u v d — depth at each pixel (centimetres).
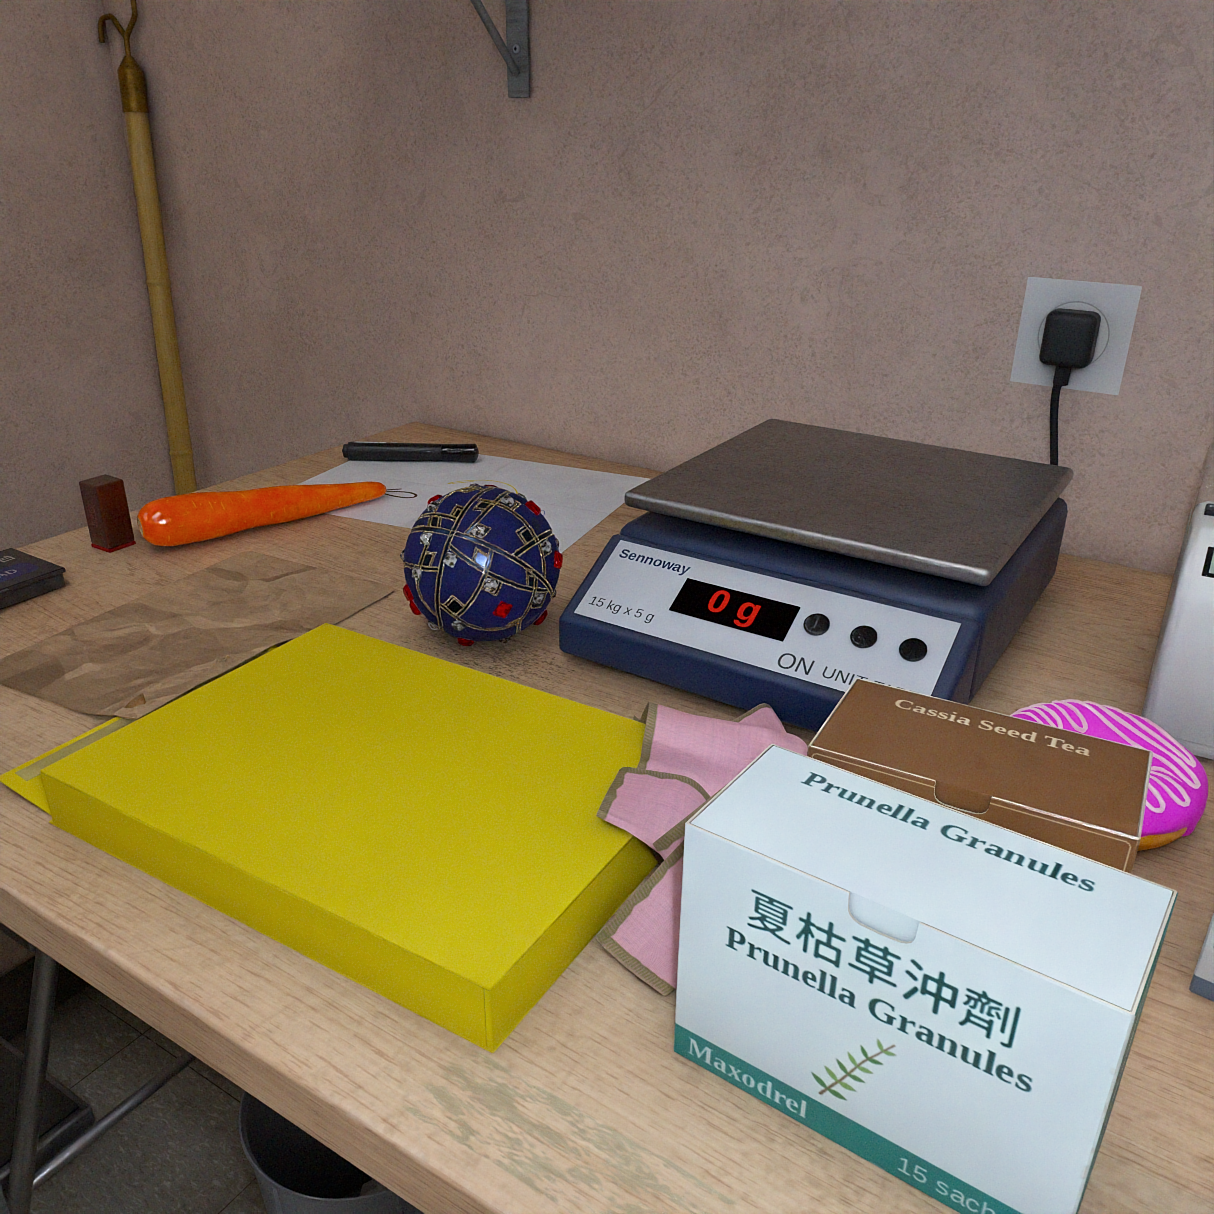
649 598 64.7
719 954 36.3
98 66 124.8
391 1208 98.8
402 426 117.3
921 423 88.3
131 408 139.1
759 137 87.2
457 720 54.8
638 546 67.6
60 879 48.1
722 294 93.9
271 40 111.6
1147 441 79.4
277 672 59.2
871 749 44.9
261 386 132.1
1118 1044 28.4
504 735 53.5
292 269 121.9
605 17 90.8
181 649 68.3
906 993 32.0
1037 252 79.0
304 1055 39.3
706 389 98.2
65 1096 109.3
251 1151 101.3
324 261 118.7
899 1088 33.5
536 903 42.2
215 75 117.7
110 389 135.9
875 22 79.4
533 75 96.4
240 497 85.8
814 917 33.2
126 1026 148.1
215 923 45.6
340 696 56.9
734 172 89.4
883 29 79.3
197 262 130.4
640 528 68.7
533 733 53.7
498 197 103.1
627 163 94.5
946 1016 31.4
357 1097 37.6
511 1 94.4
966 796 42.5
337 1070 38.7
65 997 151.7
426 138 105.3
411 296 113.6
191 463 136.3
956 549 60.0
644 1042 40.0
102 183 128.6
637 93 91.6
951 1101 32.4
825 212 86.4
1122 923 31.0
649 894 44.7
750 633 61.0
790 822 35.3
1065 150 75.6
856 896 32.1
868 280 86.5
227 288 129.1
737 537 67.1
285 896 42.9
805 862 33.4
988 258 81.0
